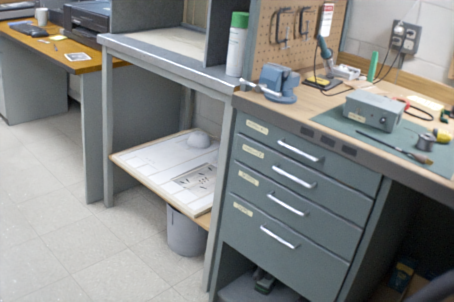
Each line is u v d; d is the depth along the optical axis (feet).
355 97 3.300
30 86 9.451
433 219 4.383
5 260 5.499
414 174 2.621
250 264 5.276
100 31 6.478
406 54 4.346
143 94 6.844
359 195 3.038
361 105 3.249
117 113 6.617
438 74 4.096
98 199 7.024
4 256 5.570
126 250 5.948
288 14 3.831
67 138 9.086
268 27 3.689
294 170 3.481
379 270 4.182
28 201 6.844
